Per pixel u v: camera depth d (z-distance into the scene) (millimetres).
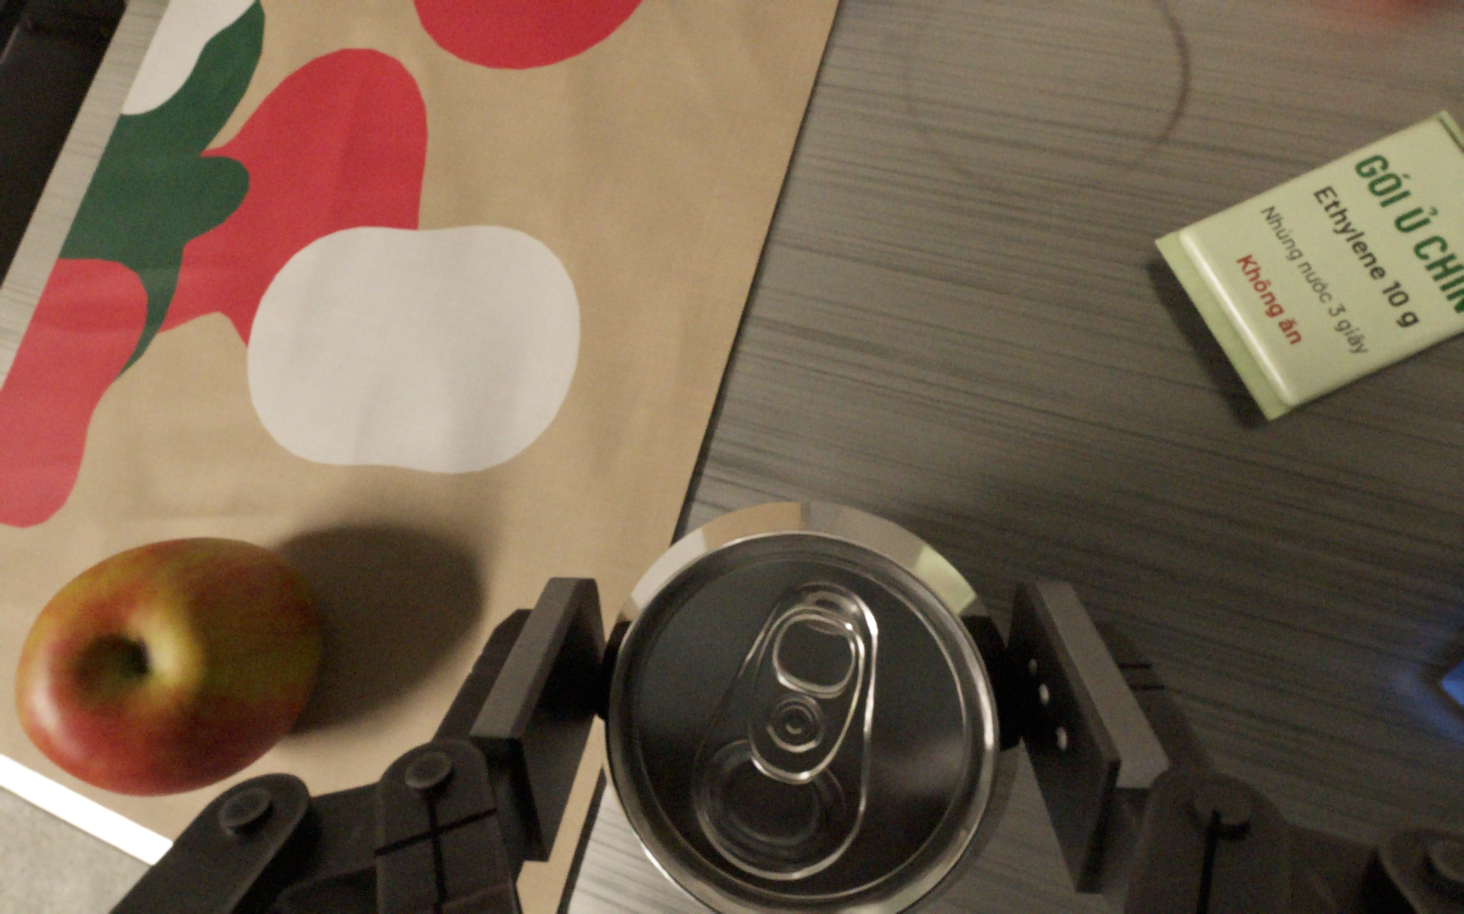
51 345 292
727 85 262
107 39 992
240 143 294
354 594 251
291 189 285
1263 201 217
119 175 302
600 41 274
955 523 225
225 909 71
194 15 311
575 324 255
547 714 100
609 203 261
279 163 289
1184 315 225
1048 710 101
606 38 274
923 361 236
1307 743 200
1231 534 212
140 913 71
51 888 1171
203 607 200
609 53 272
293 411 268
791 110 256
